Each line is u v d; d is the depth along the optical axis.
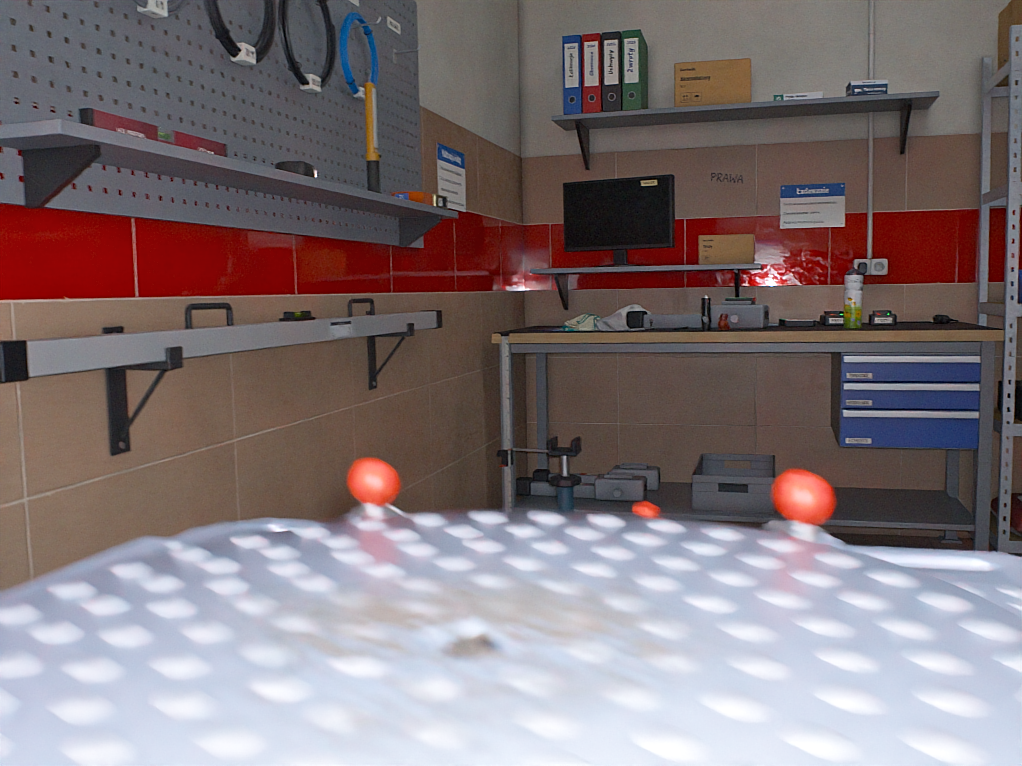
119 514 1.654
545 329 3.838
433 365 3.196
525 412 4.392
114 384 1.632
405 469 2.957
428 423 3.153
